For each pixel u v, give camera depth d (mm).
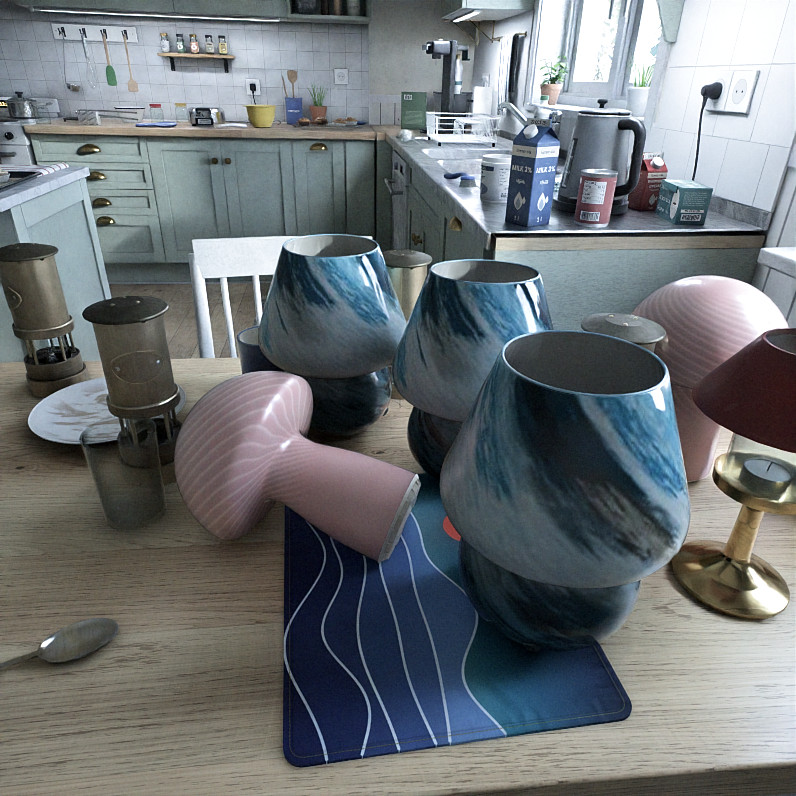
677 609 567
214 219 3642
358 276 704
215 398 565
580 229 1302
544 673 500
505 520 423
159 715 465
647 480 407
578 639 471
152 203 3558
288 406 576
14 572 593
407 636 529
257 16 3417
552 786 427
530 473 412
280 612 554
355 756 436
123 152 3427
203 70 3767
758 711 479
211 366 1016
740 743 455
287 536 640
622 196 1459
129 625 539
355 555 617
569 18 2689
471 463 449
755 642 537
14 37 3601
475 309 599
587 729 461
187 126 3509
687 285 665
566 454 401
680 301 652
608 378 513
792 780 454
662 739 456
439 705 472
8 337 1902
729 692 492
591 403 393
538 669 503
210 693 481
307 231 3722
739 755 447
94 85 3695
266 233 3710
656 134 1758
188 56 3653
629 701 479
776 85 1292
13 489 709
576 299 1364
